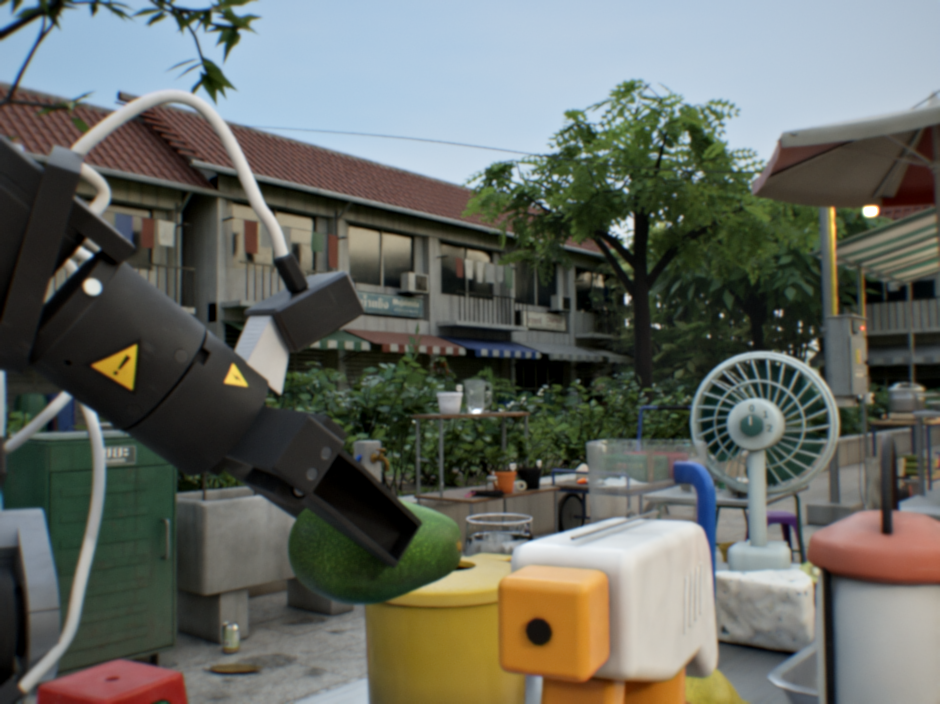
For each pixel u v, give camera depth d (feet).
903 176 17.469
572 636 0.442
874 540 1.505
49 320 1.073
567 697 0.498
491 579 2.063
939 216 14.912
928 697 1.446
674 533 0.597
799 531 15.050
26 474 9.902
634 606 0.481
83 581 1.408
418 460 16.048
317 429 1.111
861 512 1.625
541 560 0.501
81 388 1.126
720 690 1.828
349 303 1.332
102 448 1.544
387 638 2.026
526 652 0.452
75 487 9.806
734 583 2.806
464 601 1.976
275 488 1.118
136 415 1.153
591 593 0.448
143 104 1.243
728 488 13.922
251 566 11.861
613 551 0.490
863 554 1.492
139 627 10.316
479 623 1.995
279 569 12.224
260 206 1.286
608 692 0.491
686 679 1.830
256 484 1.166
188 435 1.182
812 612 2.726
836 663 1.541
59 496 9.661
